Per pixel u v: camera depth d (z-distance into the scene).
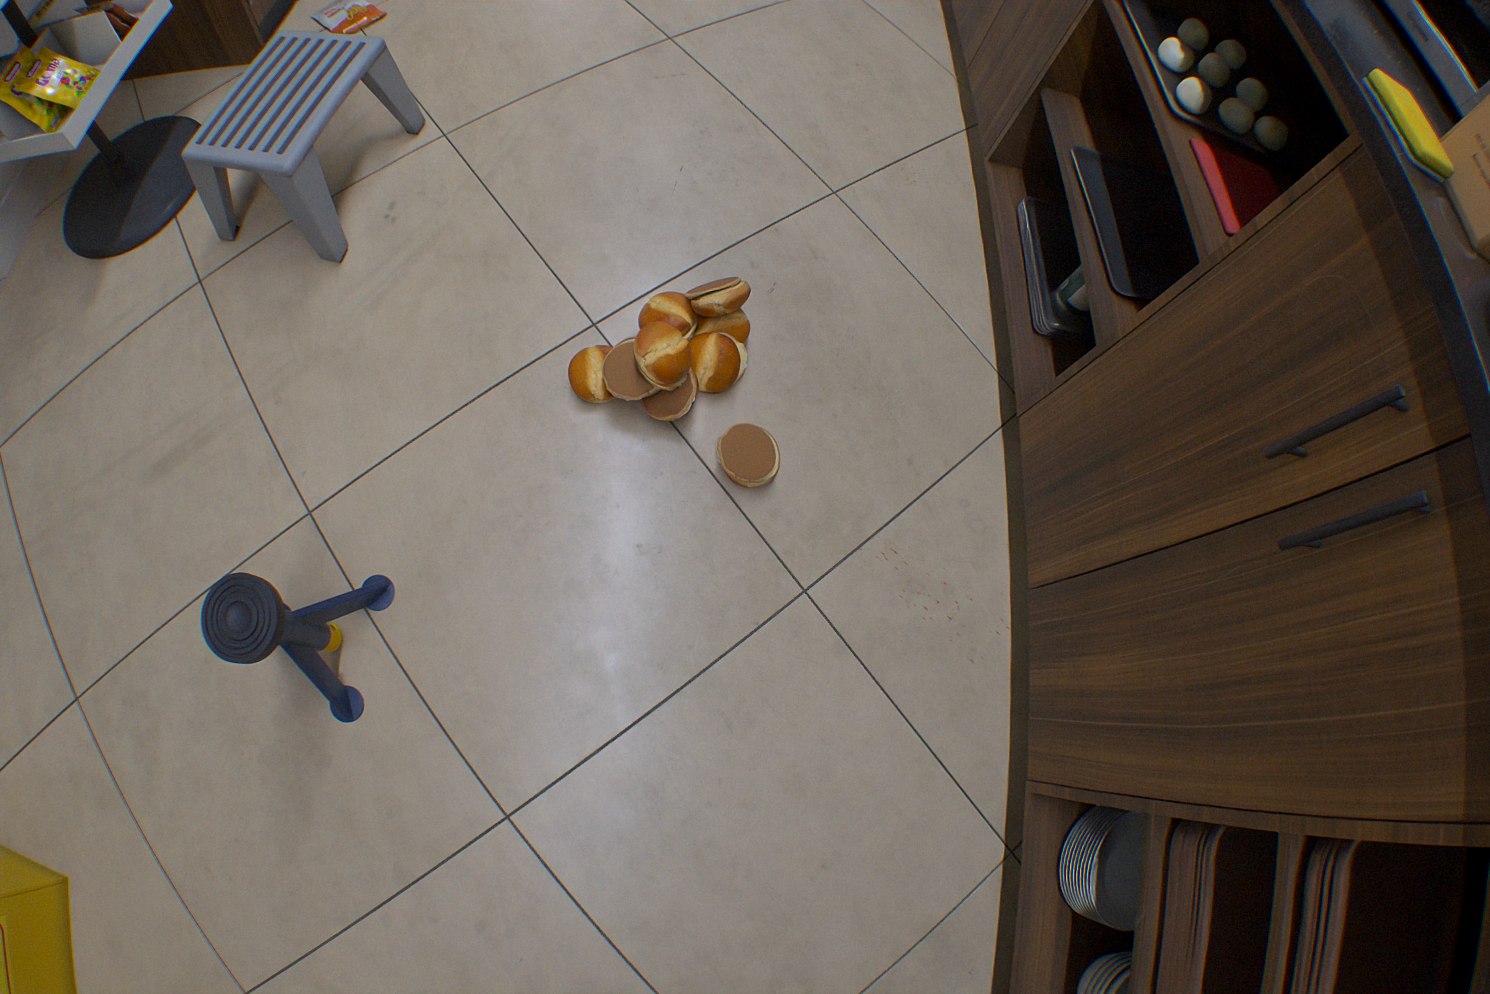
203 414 1.054
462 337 1.169
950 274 1.368
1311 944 0.434
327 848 0.901
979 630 1.161
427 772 0.964
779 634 1.109
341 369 1.119
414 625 1.024
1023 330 1.200
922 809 1.060
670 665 1.070
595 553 1.101
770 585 1.129
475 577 1.061
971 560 1.195
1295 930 0.471
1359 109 0.430
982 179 1.469
